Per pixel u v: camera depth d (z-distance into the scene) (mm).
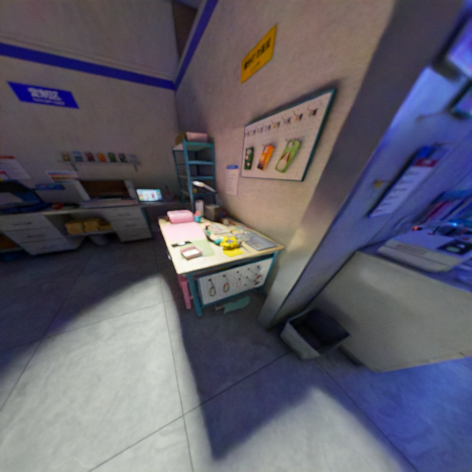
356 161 335
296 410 715
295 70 597
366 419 691
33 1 1206
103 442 627
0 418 684
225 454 603
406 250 568
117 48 1493
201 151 1685
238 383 804
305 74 572
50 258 1910
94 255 1986
